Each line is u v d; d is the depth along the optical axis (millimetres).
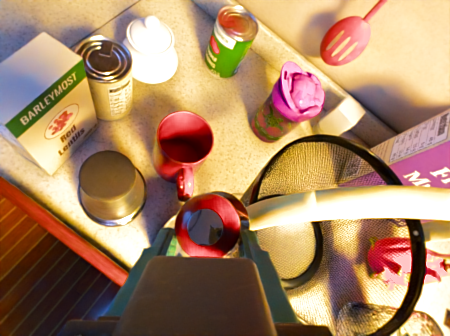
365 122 576
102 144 445
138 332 51
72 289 1121
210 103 530
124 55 388
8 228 1124
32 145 319
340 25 431
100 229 404
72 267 1145
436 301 536
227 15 473
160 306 58
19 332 1031
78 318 1096
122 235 410
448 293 551
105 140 448
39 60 288
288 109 420
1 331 1017
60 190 405
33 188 396
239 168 503
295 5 498
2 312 1035
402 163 426
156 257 80
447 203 229
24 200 358
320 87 433
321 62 551
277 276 133
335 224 506
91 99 376
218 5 569
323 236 507
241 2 553
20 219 1146
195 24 582
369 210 224
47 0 498
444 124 381
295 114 422
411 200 224
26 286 1081
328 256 499
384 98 532
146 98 493
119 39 516
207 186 474
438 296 541
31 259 1113
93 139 443
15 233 1125
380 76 505
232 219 171
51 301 1088
